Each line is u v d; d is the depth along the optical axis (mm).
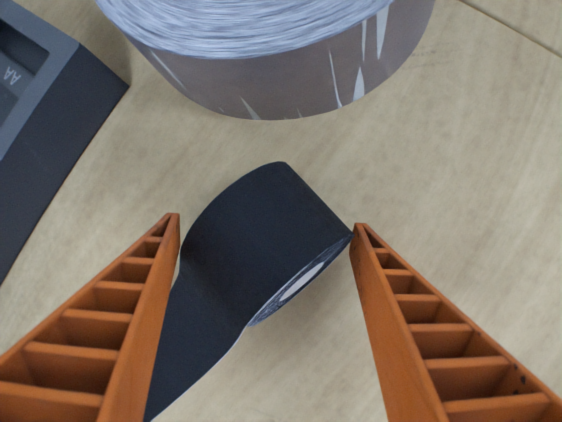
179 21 129
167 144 175
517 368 84
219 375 155
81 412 69
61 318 88
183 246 130
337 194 159
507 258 145
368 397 145
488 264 146
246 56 122
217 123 173
